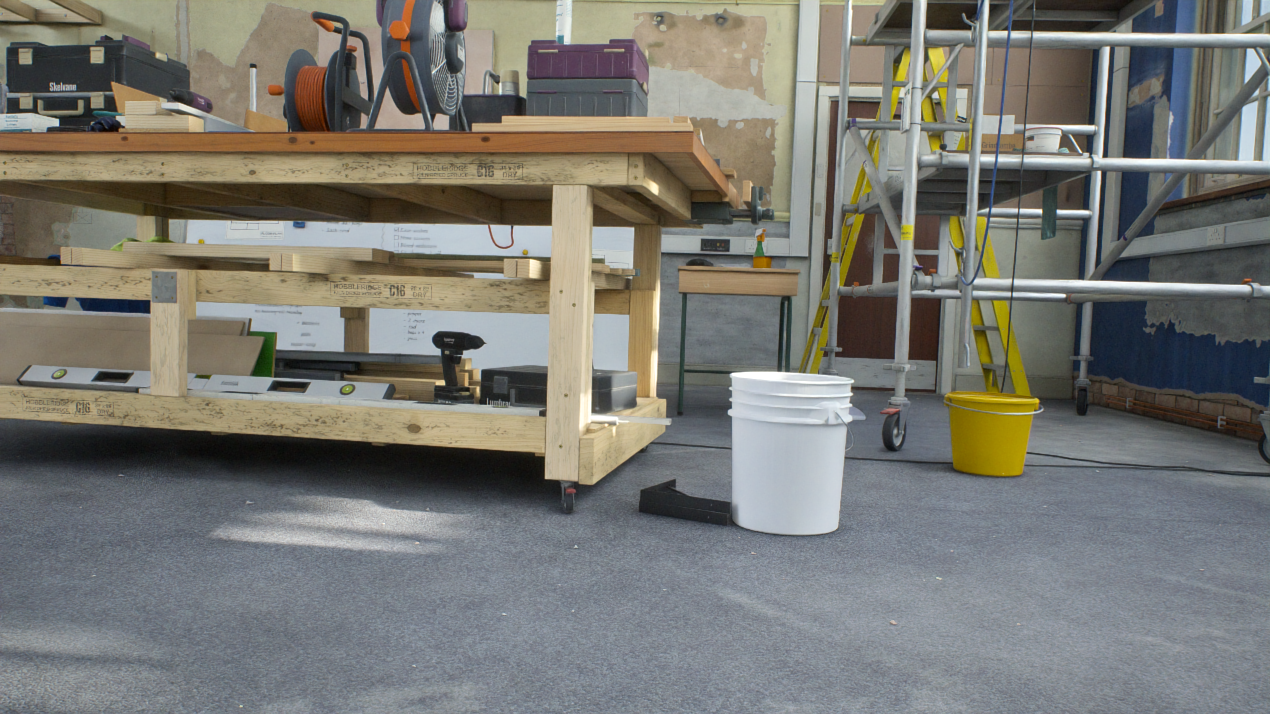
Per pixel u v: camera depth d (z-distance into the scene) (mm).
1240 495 2962
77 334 2945
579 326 2338
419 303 2500
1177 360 5099
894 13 4935
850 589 1798
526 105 2868
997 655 1472
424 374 3283
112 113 2709
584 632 1511
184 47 6640
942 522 2417
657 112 6494
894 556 2057
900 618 1635
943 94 5538
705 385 6569
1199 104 5245
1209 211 4844
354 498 2468
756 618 1608
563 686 1294
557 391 2358
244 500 2401
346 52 2759
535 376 2771
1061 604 1750
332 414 2485
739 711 1232
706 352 6573
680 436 3889
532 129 2312
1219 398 4692
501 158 2355
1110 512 2622
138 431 3529
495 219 3491
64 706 1185
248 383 2716
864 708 1256
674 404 5197
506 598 1672
